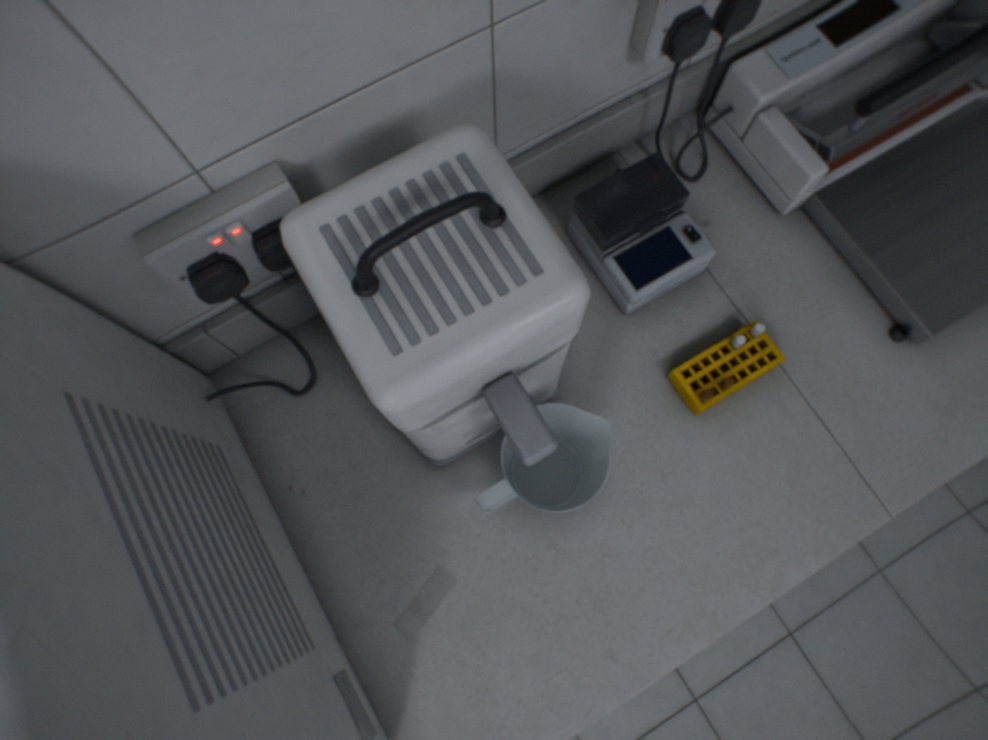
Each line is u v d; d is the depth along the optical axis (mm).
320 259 445
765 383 766
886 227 779
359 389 771
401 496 734
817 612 1533
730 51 795
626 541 717
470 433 635
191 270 551
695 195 839
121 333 567
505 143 724
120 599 357
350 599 704
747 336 755
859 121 719
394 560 715
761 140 777
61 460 376
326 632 652
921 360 772
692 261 747
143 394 542
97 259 534
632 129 825
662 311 794
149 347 615
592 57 669
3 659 277
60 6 367
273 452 751
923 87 752
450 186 460
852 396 761
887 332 783
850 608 1534
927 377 766
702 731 1464
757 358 746
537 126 729
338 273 442
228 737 383
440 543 719
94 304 580
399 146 626
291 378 776
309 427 758
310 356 783
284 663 516
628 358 777
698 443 747
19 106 399
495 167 465
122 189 485
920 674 1494
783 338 782
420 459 746
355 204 457
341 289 439
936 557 1565
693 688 1490
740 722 1468
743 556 711
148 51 404
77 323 494
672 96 804
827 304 794
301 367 779
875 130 744
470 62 575
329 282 441
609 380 770
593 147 810
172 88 434
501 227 450
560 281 438
